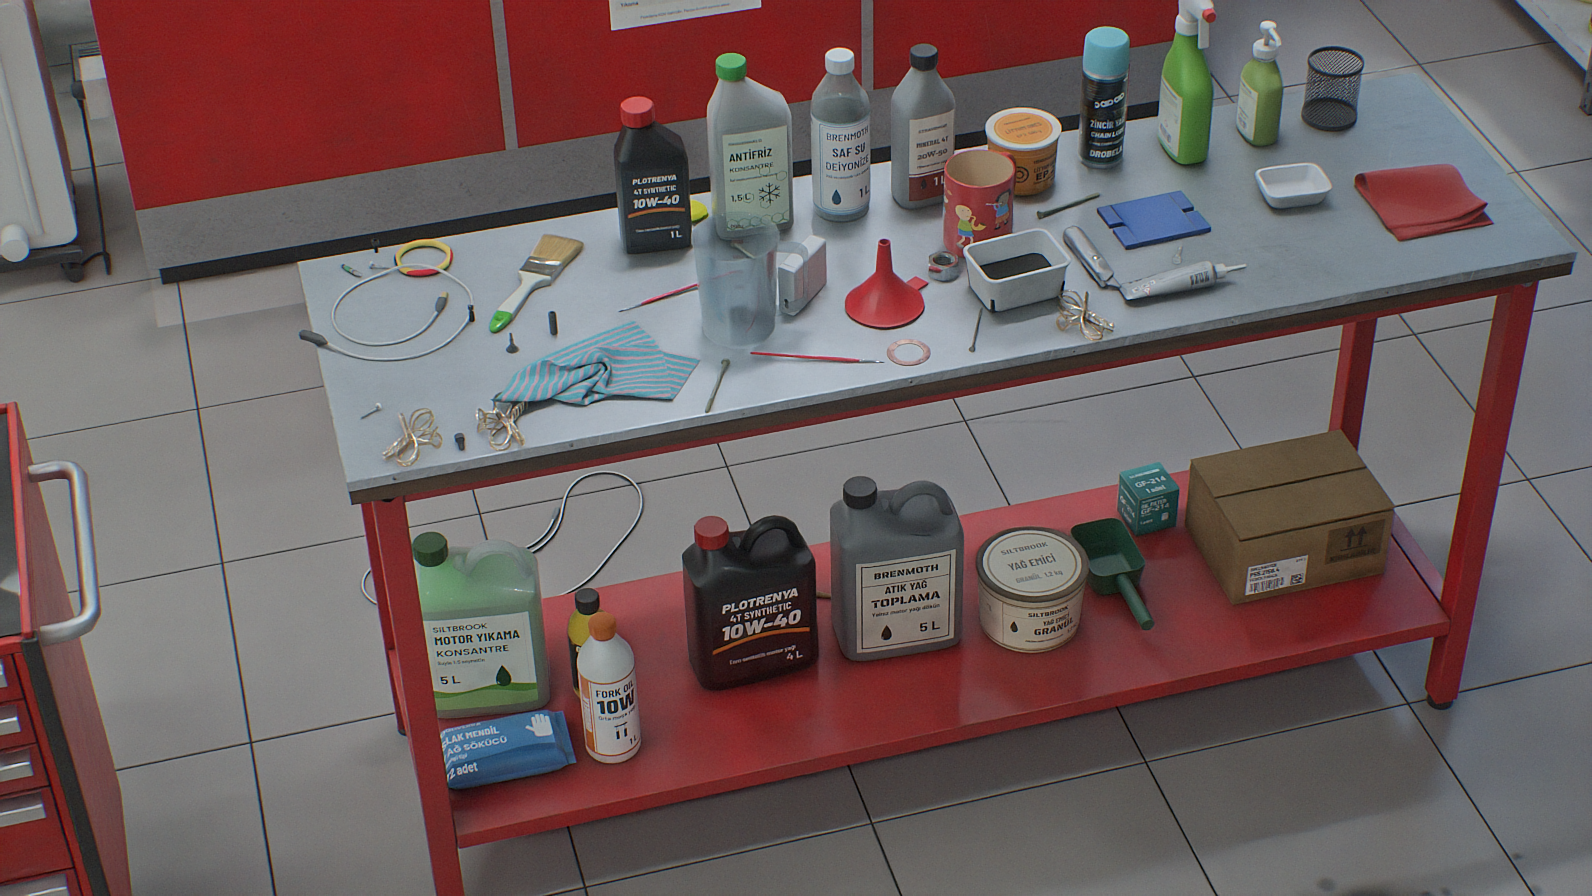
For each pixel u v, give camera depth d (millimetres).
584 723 3785
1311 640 3988
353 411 3337
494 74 5002
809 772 3827
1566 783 4019
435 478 3264
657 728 3865
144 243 5015
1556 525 4490
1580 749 4074
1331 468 4091
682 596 4090
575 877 3904
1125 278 3537
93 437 4749
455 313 3500
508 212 5239
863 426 4736
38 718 3116
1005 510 4239
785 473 4635
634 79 5095
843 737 3843
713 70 5132
